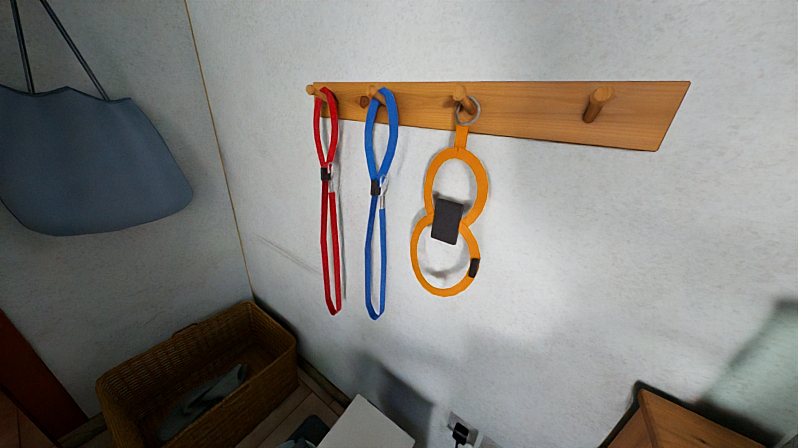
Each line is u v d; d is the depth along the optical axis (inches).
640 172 11.17
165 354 34.38
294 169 26.21
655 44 9.79
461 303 19.18
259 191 32.11
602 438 16.09
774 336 10.40
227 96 29.31
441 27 13.96
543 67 11.96
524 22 11.84
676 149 10.34
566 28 11.09
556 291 14.86
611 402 15.05
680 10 9.20
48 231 22.27
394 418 30.51
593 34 10.67
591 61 10.96
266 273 39.21
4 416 32.73
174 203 28.94
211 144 33.85
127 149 25.46
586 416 16.24
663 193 10.96
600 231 12.70
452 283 19.08
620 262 12.63
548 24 11.38
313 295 32.55
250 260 41.36
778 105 8.66
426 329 22.32
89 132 23.07
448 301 19.86
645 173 11.09
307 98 21.80
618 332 13.66
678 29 9.36
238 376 37.80
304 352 40.43
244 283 43.76
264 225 34.34
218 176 35.65
